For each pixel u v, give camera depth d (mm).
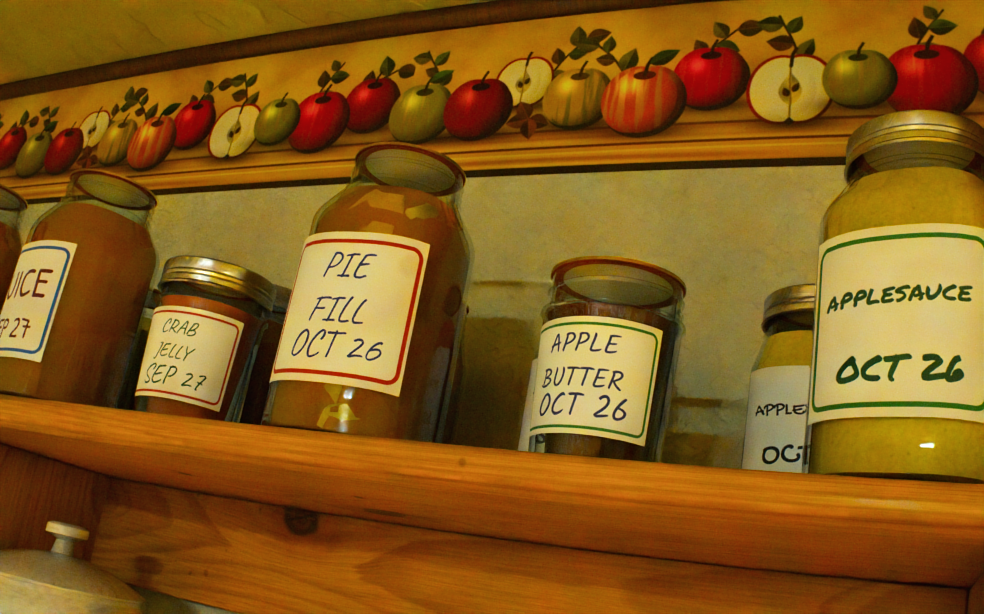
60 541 631
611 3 757
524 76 774
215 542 708
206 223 865
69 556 624
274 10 867
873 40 658
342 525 669
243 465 472
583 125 733
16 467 687
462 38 818
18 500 688
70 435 517
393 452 417
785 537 388
